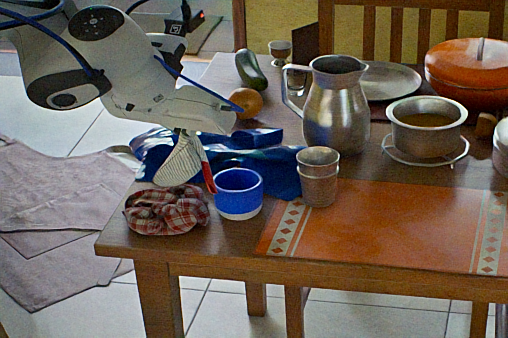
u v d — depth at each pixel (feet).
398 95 7.736
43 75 4.960
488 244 6.271
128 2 15.333
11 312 9.532
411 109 7.136
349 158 7.065
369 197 6.670
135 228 6.269
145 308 6.692
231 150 6.872
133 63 5.029
